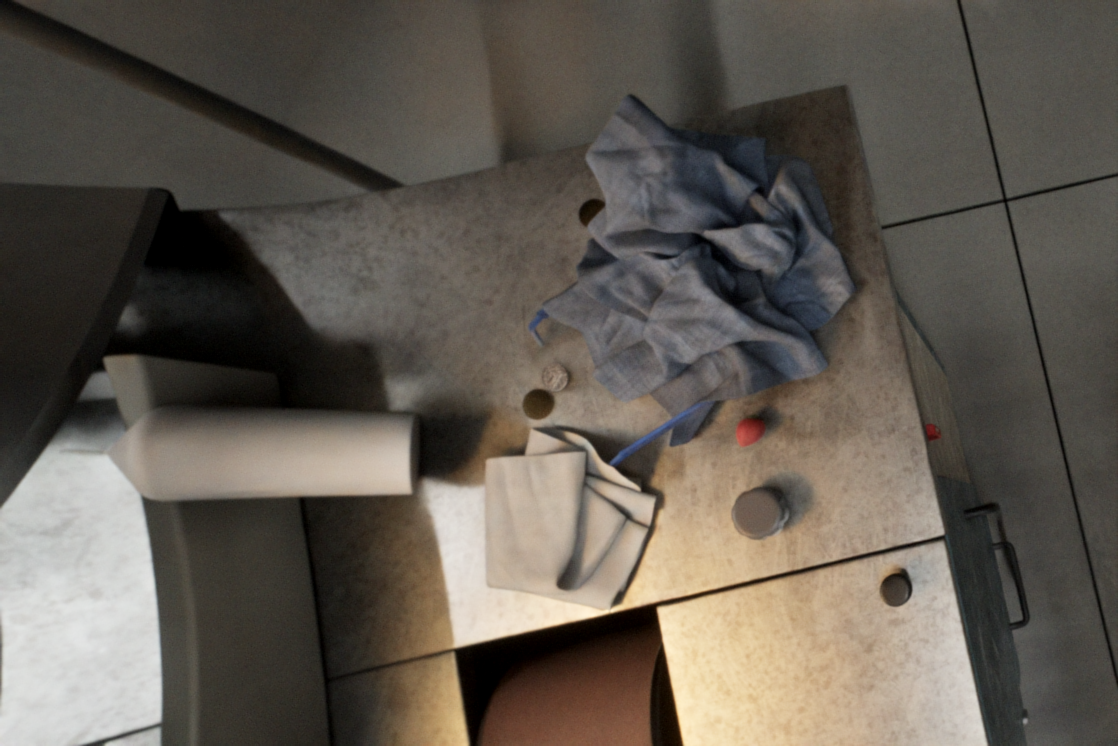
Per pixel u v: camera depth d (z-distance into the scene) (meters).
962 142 1.638
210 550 0.629
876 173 1.632
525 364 0.706
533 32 1.659
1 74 1.640
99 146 1.632
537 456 0.674
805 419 0.701
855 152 0.722
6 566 0.692
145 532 0.694
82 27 1.649
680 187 0.643
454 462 0.698
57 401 0.621
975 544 1.020
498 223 0.716
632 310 0.686
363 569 0.690
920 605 0.688
